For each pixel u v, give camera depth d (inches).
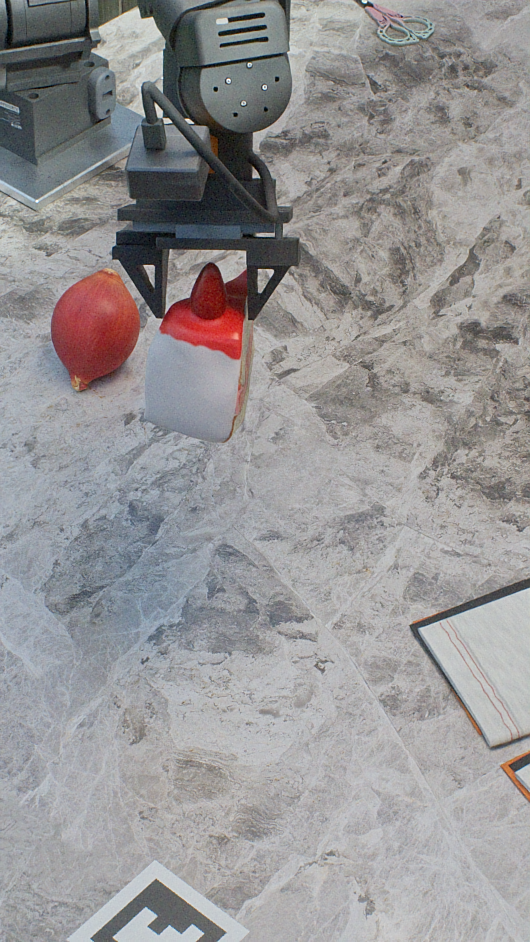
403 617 54.90
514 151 71.65
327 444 59.93
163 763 50.93
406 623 54.74
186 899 47.92
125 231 50.10
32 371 61.93
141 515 57.46
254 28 45.54
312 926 47.49
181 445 59.68
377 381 62.12
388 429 60.51
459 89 74.53
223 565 56.12
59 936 47.04
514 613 54.69
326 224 68.03
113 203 68.51
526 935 47.49
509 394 61.89
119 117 71.58
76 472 58.68
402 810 50.09
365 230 67.86
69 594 55.11
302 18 77.90
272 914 47.70
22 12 64.59
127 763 50.89
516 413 61.25
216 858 48.84
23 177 68.68
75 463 58.96
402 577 56.01
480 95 74.28
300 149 71.28
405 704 52.63
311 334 63.70
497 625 54.34
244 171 48.32
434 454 59.77
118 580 55.56
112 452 59.36
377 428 60.53
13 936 47.00
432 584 55.85
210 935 47.20
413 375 62.39
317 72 75.06
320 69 75.22
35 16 64.80
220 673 53.20
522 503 58.35
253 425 60.44
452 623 54.34
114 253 49.06
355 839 49.39
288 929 47.41
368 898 48.13
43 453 59.23
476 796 50.48
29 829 49.28
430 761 51.26
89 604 54.86
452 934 47.45
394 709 52.49
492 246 67.44
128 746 51.29
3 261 65.94
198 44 44.76
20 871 48.36
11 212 67.95
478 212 68.84
